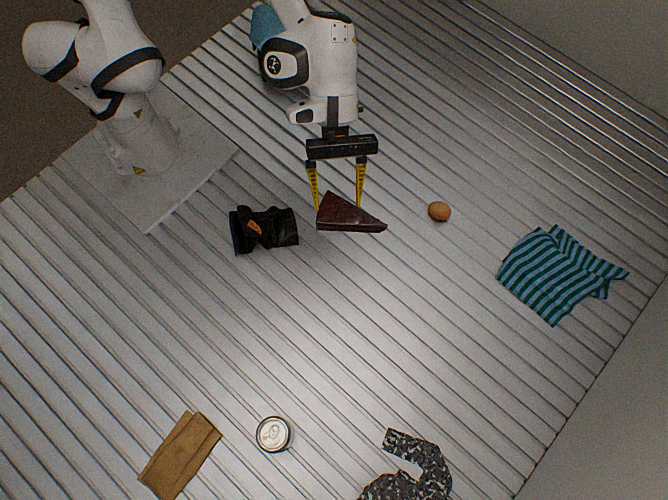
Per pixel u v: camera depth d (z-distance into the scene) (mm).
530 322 1143
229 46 1417
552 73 1400
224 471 1034
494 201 1255
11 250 1190
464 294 1176
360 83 1376
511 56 1416
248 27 1443
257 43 1289
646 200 1257
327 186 1261
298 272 1178
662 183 1275
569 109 1353
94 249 1193
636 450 750
